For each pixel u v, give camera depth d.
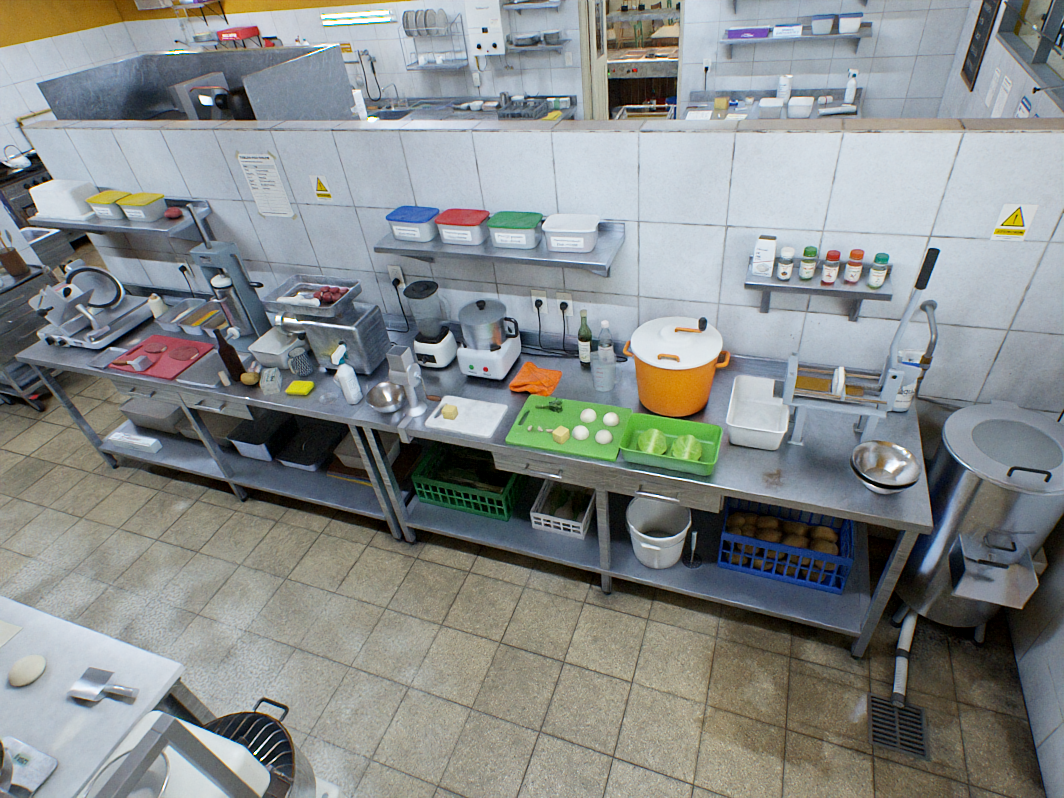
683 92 5.950
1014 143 1.812
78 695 1.760
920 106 5.376
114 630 2.973
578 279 2.622
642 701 2.468
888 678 2.446
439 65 6.333
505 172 2.427
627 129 2.167
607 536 2.573
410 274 2.929
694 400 2.357
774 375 2.560
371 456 2.847
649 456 2.190
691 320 2.431
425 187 2.598
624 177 2.275
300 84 3.070
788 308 2.377
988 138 1.825
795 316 2.387
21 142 6.811
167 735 1.051
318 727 2.515
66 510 3.656
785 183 2.096
